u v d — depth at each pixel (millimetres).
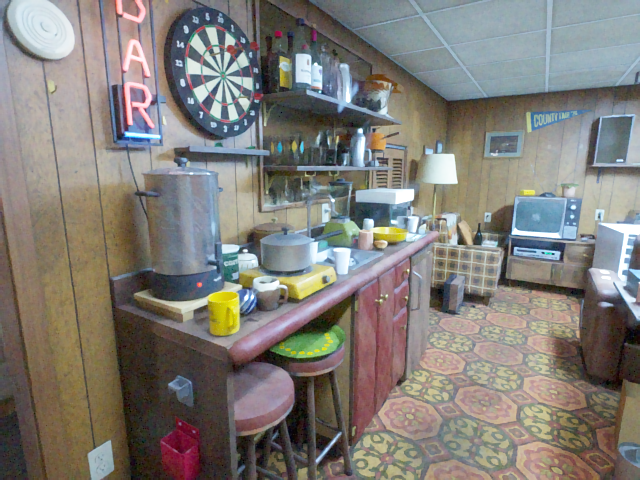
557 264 3785
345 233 1956
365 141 2386
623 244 2862
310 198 1795
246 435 1058
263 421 1023
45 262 959
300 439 1723
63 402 1032
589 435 1838
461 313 3385
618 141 3559
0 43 828
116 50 1058
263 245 1240
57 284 988
